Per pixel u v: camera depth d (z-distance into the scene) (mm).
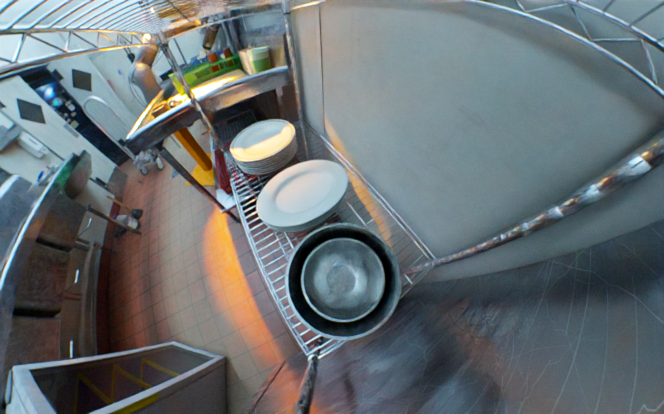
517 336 97
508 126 141
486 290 218
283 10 329
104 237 892
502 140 156
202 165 1388
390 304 268
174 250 1013
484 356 111
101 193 989
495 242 199
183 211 1216
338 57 342
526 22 60
